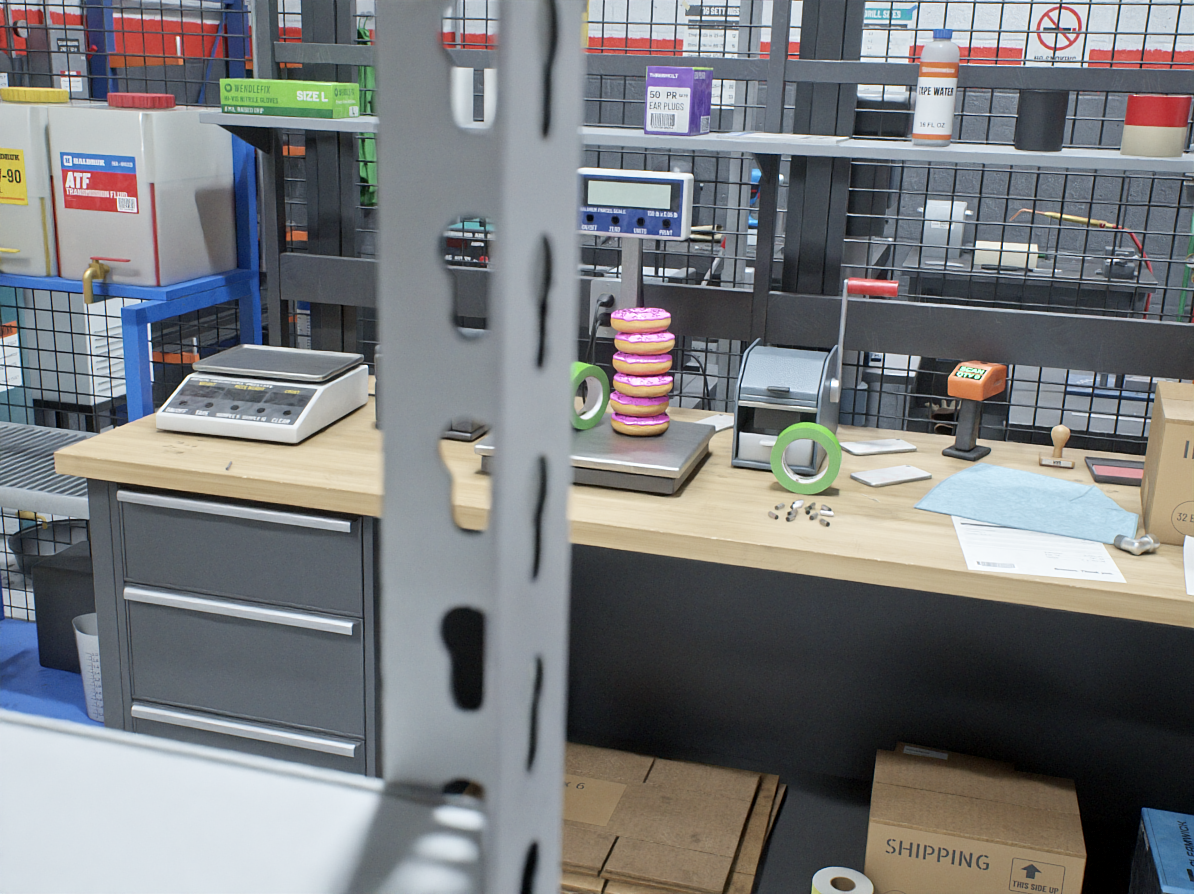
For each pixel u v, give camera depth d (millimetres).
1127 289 4880
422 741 275
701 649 2850
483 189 240
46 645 3150
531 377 222
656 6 5759
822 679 2788
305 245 6535
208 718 2419
